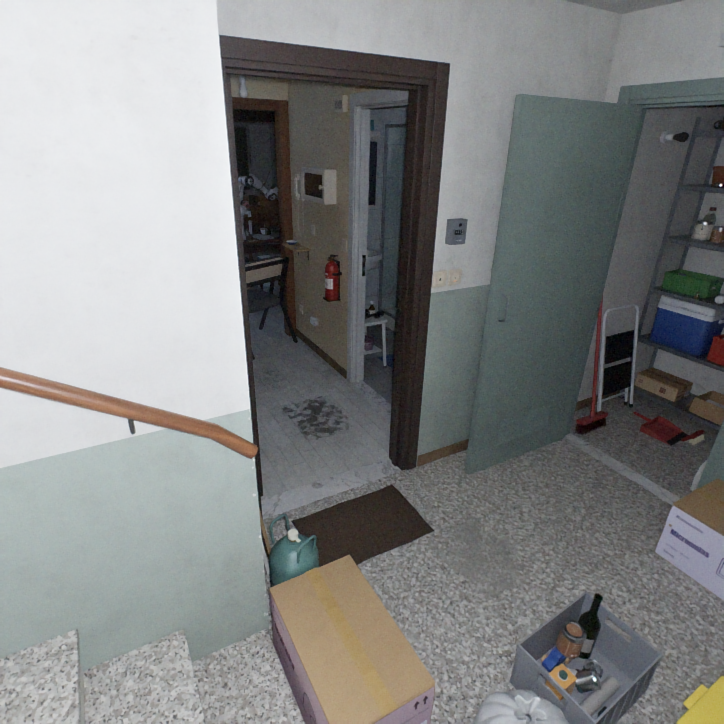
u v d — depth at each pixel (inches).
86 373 43.72
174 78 38.63
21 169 36.02
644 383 143.57
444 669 70.43
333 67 70.99
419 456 113.62
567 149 88.62
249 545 61.11
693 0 83.71
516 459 118.25
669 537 88.71
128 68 36.92
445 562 88.55
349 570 70.63
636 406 144.01
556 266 99.34
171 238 43.00
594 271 106.26
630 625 77.59
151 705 52.39
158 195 41.21
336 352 160.06
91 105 36.65
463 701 66.41
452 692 67.48
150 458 49.95
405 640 60.84
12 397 41.47
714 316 124.12
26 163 36.03
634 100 95.52
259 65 66.50
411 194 88.90
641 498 106.00
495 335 98.01
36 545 47.41
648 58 91.83
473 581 84.82
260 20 64.53
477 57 82.52
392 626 62.57
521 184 86.29
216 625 63.50
